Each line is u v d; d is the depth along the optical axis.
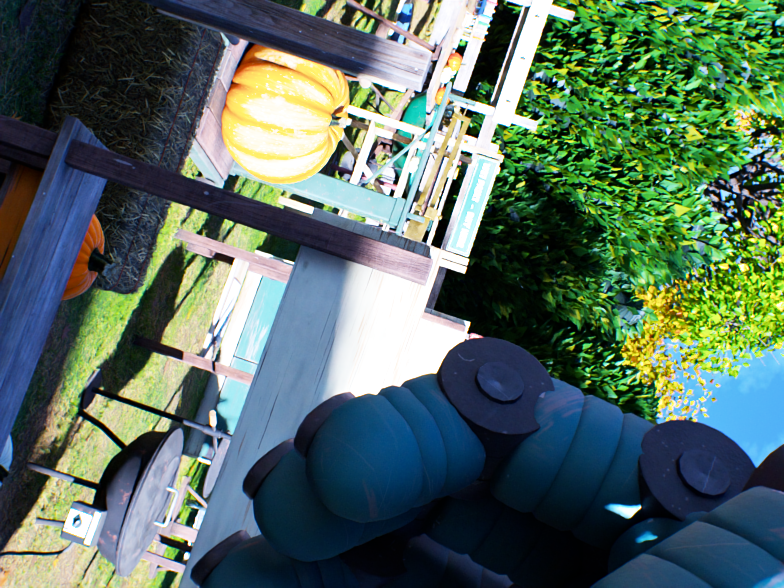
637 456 0.141
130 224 3.615
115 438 4.975
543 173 14.368
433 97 8.081
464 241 7.903
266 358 2.121
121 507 4.576
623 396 14.140
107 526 4.601
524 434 0.140
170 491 4.954
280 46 2.325
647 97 14.440
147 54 3.608
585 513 0.142
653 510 0.139
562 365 13.908
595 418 0.144
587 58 14.287
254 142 5.116
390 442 0.135
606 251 14.399
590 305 14.243
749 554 0.112
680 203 14.763
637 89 14.423
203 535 2.080
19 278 2.107
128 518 4.540
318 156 5.203
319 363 2.118
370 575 0.161
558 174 14.409
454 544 0.159
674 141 14.480
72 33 3.648
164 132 3.646
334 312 2.130
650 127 14.374
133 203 3.599
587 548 0.155
